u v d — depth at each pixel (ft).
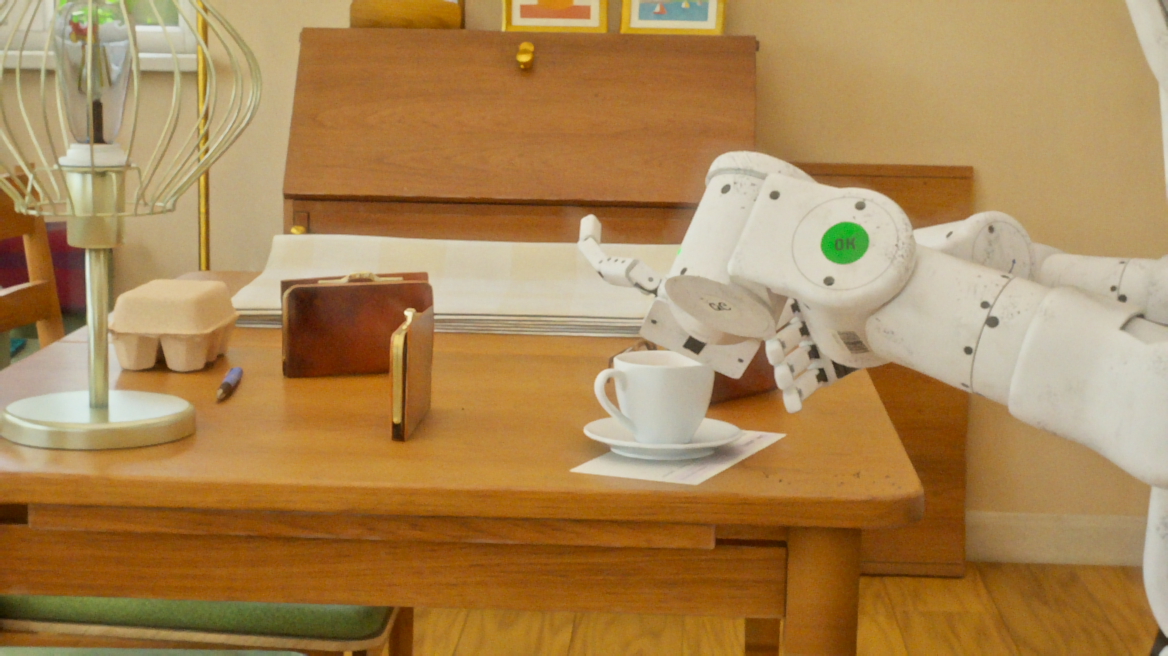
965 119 14.034
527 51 13.045
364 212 12.827
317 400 6.167
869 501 5.077
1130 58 13.928
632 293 8.087
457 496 5.122
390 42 13.229
